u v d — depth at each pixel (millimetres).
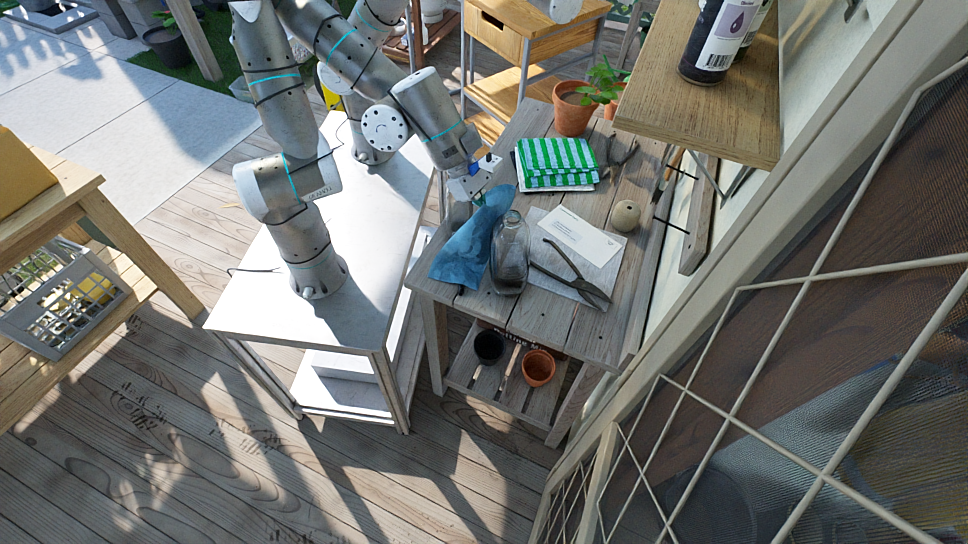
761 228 427
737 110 581
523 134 1541
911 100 276
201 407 1737
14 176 1250
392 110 867
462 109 2549
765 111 582
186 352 1878
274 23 880
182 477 1581
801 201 362
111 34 3542
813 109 497
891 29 313
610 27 3987
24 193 1284
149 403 1739
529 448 1690
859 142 310
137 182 2505
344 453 1653
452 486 1598
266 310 1158
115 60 3302
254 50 865
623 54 3294
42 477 1564
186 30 2876
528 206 1320
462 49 2267
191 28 2875
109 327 1687
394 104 885
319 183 939
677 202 1190
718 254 526
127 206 2388
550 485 1431
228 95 3081
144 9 3212
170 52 3140
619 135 1559
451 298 1105
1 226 1241
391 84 968
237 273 1227
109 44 3444
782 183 415
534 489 1602
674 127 551
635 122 561
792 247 379
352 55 929
